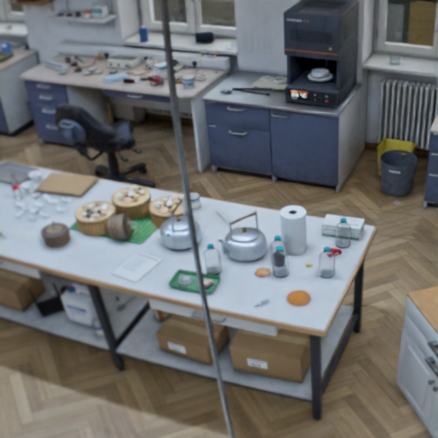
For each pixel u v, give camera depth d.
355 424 3.267
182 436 3.135
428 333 3.003
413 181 5.311
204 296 0.224
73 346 3.664
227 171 5.569
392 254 4.620
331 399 3.422
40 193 3.698
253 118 5.127
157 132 6.202
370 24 5.372
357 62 5.362
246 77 5.501
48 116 5.666
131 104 6.058
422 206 5.182
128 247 3.279
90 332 3.525
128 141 4.930
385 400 3.425
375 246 4.700
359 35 5.230
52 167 5.550
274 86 5.267
